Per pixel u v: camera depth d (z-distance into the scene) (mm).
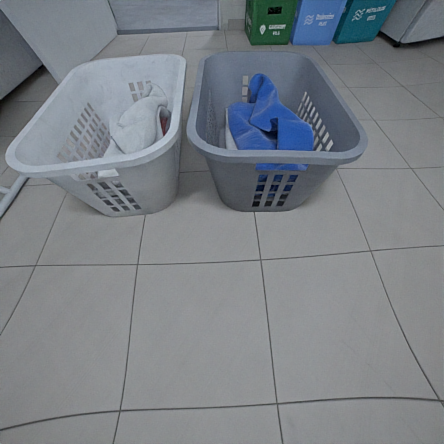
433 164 726
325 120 527
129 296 498
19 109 991
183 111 915
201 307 485
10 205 656
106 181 440
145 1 2211
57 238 585
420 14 1173
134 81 698
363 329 445
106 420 370
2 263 545
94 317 469
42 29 1010
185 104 948
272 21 1286
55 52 1067
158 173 466
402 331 441
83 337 445
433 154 756
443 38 1347
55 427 369
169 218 615
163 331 456
